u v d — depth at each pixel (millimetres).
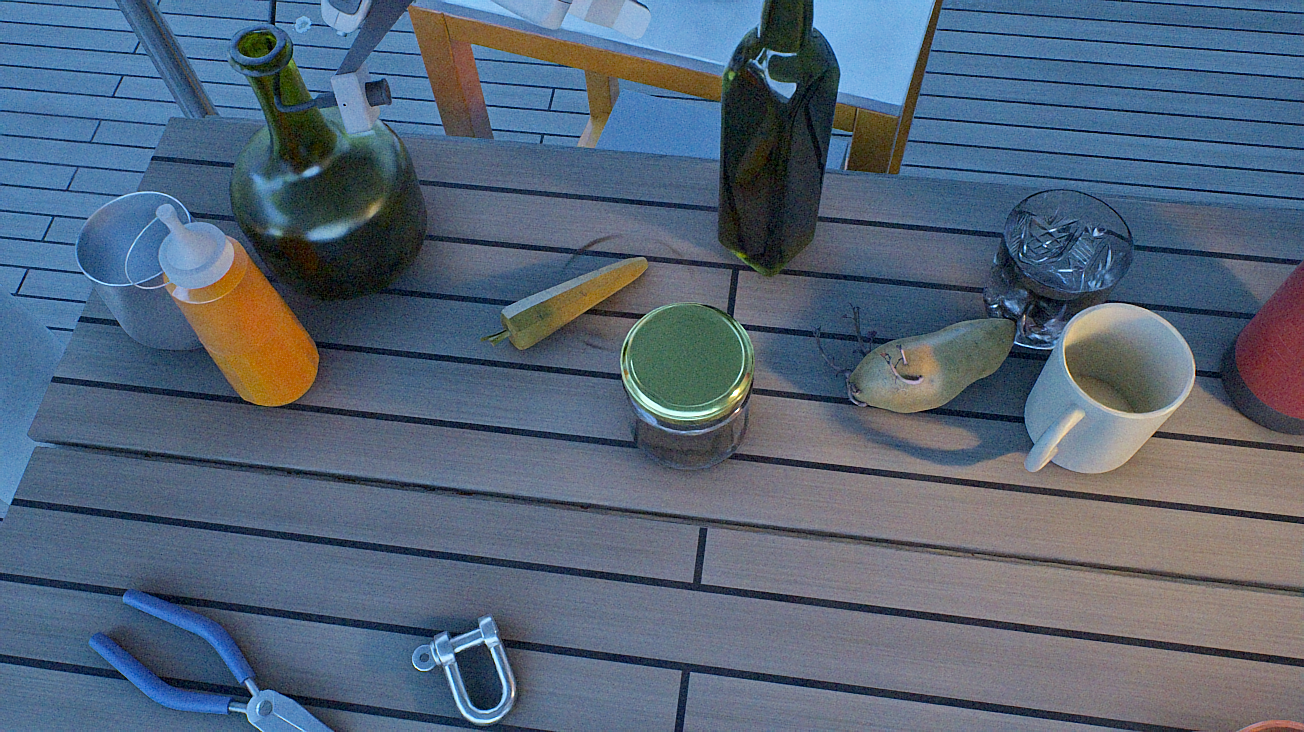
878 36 928
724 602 707
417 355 803
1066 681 676
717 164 877
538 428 771
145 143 1878
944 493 737
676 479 748
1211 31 1914
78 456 773
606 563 722
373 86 673
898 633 694
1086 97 1853
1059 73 1881
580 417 774
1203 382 769
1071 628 691
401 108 1896
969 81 1879
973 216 844
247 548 736
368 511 746
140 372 804
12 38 2010
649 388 679
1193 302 801
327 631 708
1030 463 697
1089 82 1869
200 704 678
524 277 832
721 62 921
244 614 715
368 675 694
